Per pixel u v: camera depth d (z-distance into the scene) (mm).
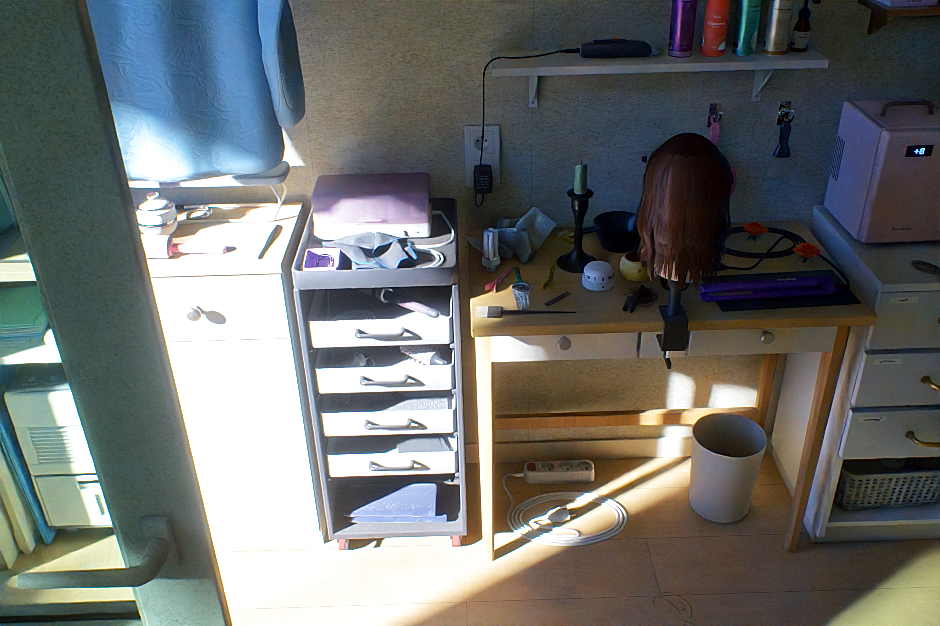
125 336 797
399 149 2124
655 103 2080
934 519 2236
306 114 2075
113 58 1670
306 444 2146
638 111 2089
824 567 2237
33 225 740
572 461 2545
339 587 2216
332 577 2244
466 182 2161
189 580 956
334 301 2136
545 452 2595
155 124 1732
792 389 2402
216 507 2242
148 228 1967
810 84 2065
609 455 2606
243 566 2283
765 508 2423
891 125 1898
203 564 945
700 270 1696
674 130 2115
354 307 2110
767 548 2297
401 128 2097
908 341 1938
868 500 2252
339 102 2062
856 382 2008
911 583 2187
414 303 2016
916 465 2382
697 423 2378
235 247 1949
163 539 910
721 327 1833
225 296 1931
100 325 791
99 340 799
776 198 2210
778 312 1845
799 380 2349
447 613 2139
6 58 670
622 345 1940
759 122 2109
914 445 2088
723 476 2284
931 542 2302
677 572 2234
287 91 1733
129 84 1699
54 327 817
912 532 2299
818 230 2194
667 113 2093
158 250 1891
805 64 1890
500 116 2088
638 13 1974
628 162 2153
